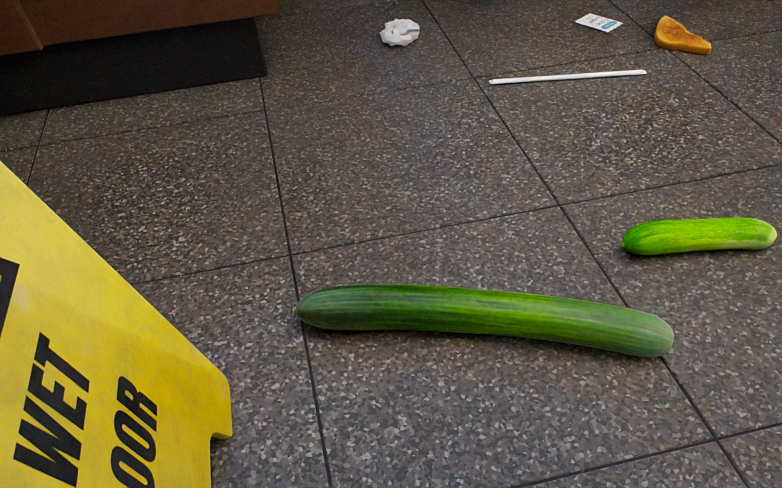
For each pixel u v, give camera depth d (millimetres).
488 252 687
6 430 293
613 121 855
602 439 524
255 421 552
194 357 524
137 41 909
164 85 960
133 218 756
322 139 857
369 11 1140
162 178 810
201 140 868
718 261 662
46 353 342
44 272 369
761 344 585
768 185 745
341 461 521
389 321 591
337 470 516
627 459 512
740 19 1050
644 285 643
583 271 661
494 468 511
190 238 726
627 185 757
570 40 1026
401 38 1021
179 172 818
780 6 1077
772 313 610
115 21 867
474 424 540
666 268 658
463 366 583
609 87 917
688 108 868
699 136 821
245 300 654
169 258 704
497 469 510
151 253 711
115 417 381
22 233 363
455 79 954
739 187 745
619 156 799
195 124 898
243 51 951
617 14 1085
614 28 1049
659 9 1091
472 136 845
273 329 624
